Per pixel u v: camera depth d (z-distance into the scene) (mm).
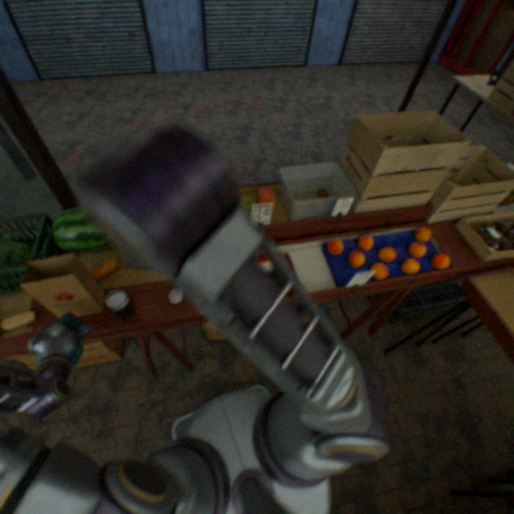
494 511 1472
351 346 1990
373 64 5093
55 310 1030
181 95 4119
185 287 248
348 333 1887
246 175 3065
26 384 646
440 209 1387
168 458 495
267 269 340
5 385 586
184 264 225
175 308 1139
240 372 1863
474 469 1586
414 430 1694
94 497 360
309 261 1327
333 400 356
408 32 4783
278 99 4140
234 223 245
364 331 2059
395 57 5080
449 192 1302
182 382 1813
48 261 949
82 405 1714
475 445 1656
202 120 3717
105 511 354
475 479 1558
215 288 243
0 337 1083
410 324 2103
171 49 4351
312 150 3389
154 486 407
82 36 3979
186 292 273
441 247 1336
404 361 1938
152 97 4057
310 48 4726
